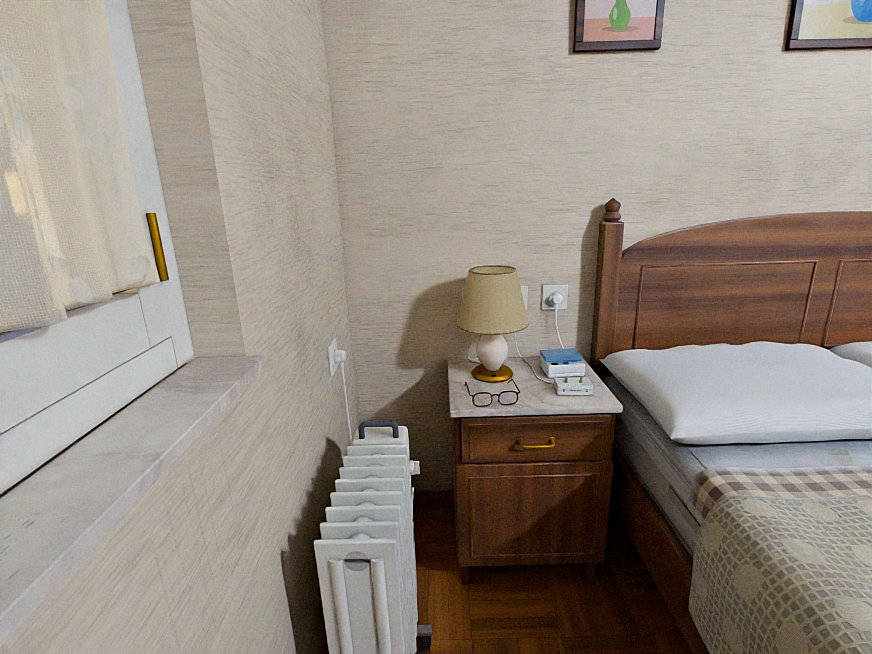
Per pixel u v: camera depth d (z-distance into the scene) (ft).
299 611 3.067
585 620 4.181
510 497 4.207
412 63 4.317
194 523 1.833
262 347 2.587
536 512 4.253
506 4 4.174
